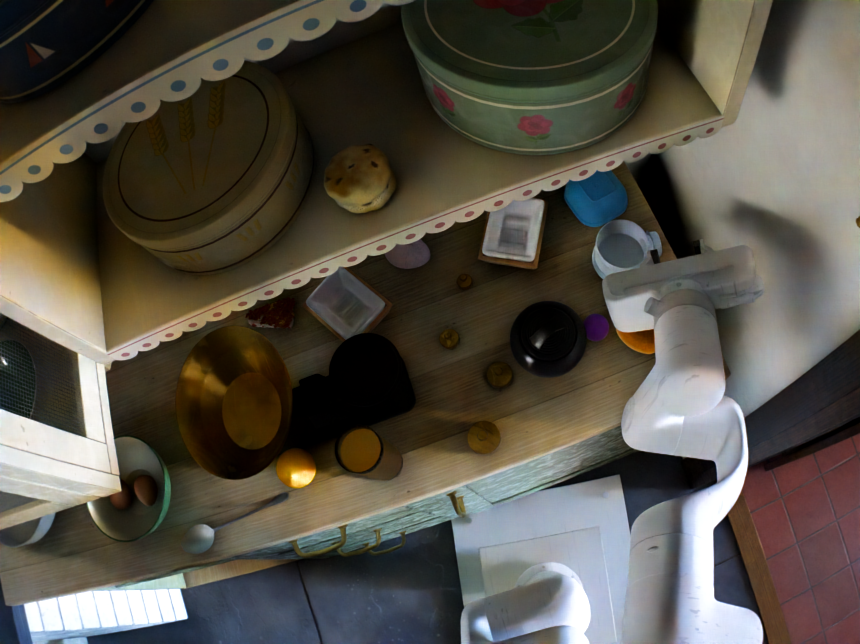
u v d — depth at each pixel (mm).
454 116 594
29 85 346
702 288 690
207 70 354
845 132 526
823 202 622
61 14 311
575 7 524
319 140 655
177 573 1382
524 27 526
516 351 928
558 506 1709
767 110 668
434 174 612
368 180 577
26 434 546
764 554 1541
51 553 1042
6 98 359
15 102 364
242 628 1762
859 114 489
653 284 740
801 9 503
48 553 1043
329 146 649
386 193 597
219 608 1796
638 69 524
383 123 646
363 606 1726
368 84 669
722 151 840
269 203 575
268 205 576
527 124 551
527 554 1060
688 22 553
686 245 1141
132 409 1107
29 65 330
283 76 700
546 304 934
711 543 530
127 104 352
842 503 1530
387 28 695
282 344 1088
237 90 594
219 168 562
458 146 618
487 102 537
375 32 696
